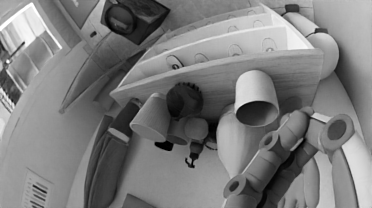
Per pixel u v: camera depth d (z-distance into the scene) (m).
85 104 1.057
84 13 0.716
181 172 0.491
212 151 0.492
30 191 0.325
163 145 0.624
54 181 0.613
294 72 0.188
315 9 0.311
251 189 0.055
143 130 0.373
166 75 0.306
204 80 0.282
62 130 0.814
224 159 0.262
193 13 0.670
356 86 0.181
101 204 0.443
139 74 0.573
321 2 0.223
